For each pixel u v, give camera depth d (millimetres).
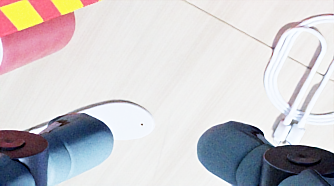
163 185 757
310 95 666
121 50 719
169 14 687
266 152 189
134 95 732
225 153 197
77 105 760
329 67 650
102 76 737
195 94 707
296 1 640
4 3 486
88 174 786
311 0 635
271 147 192
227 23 672
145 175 761
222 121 707
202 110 710
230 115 702
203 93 704
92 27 722
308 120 674
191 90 707
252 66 676
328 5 631
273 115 686
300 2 639
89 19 720
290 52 658
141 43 709
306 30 640
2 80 784
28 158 180
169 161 744
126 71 725
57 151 190
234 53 678
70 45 738
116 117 743
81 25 725
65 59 746
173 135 732
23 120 792
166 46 700
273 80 671
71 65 746
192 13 679
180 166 742
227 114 702
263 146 193
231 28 670
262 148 192
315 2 635
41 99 774
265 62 670
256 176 189
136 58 716
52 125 201
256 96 685
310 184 175
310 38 647
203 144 202
